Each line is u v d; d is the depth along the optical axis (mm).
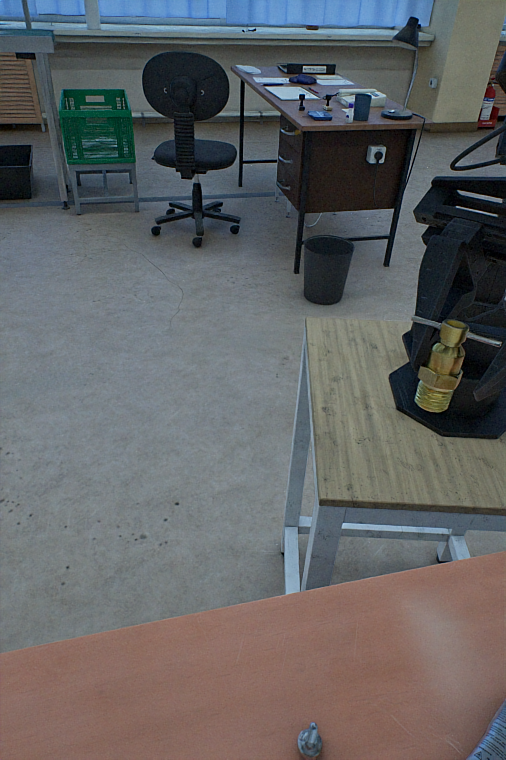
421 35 5220
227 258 3081
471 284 353
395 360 1019
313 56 5397
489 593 550
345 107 2773
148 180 4064
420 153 4902
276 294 2775
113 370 2225
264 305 2684
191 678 475
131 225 3395
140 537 1599
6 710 451
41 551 1551
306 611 528
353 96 2831
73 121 3166
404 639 510
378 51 5509
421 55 5505
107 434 1932
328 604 534
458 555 1428
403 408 896
